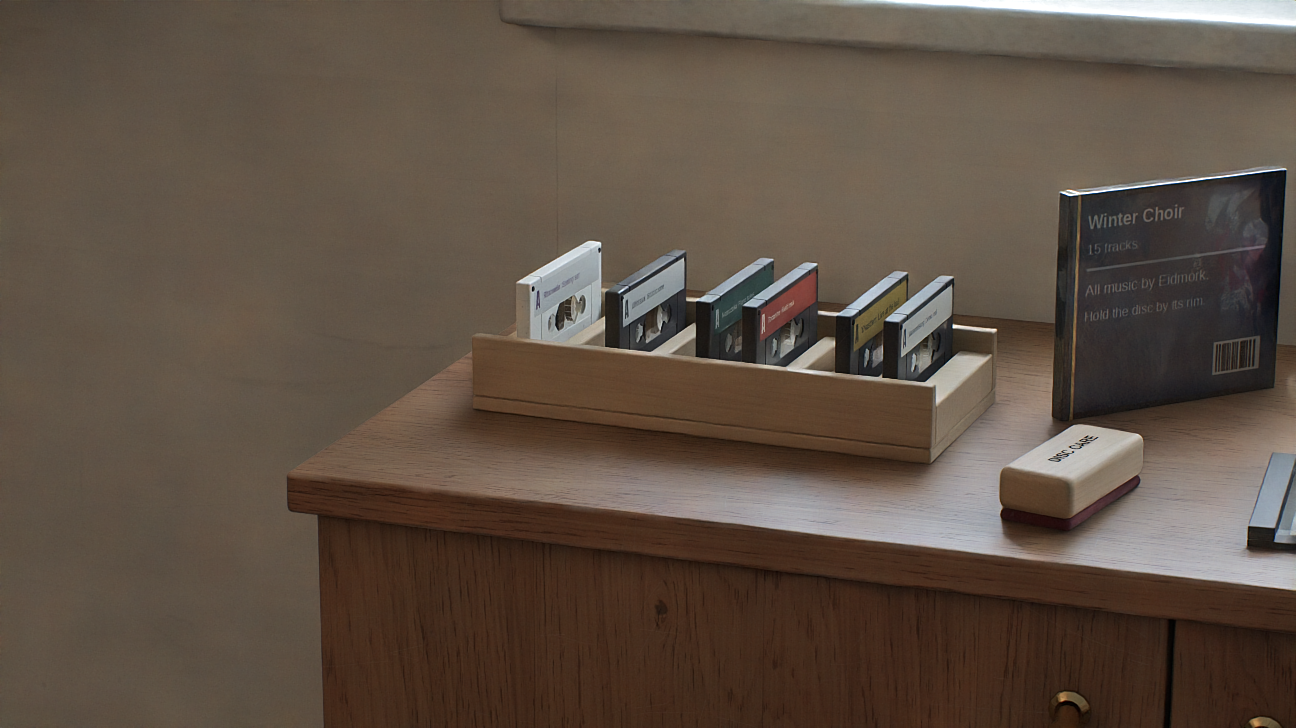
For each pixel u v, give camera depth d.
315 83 2.071
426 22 2.033
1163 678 1.525
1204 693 1.520
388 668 1.672
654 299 1.762
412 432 1.714
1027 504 1.563
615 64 1.996
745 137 1.979
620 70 1.996
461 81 2.035
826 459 1.669
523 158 2.035
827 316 1.784
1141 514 1.584
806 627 1.583
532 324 1.741
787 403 1.681
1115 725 1.540
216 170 2.113
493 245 2.058
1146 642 1.523
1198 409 1.754
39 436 2.216
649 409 1.713
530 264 2.052
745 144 1.980
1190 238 1.738
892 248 1.965
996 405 1.761
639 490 1.620
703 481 1.634
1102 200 1.705
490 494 1.614
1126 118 1.893
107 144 2.137
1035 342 1.883
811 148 1.966
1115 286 1.724
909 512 1.587
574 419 1.731
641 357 1.707
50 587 2.246
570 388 1.727
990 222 1.939
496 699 1.654
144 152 2.128
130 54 2.113
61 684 2.265
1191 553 1.529
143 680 2.240
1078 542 1.544
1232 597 1.490
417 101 2.050
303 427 2.142
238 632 2.202
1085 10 1.865
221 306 2.139
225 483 2.174
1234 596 1.489
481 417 1.740
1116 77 1.889
